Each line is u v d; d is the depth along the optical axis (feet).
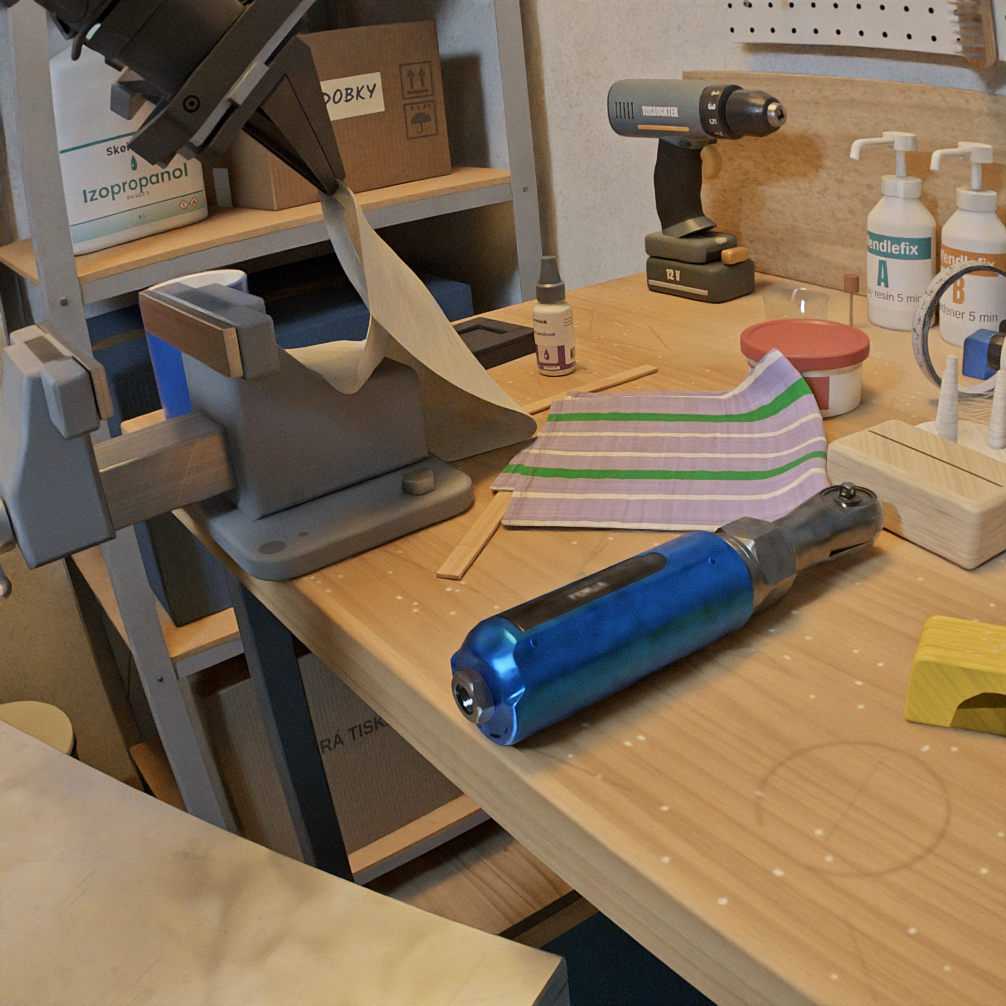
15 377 1.433
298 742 2.792
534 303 2.976
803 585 1.441
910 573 1.437
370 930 1.336
